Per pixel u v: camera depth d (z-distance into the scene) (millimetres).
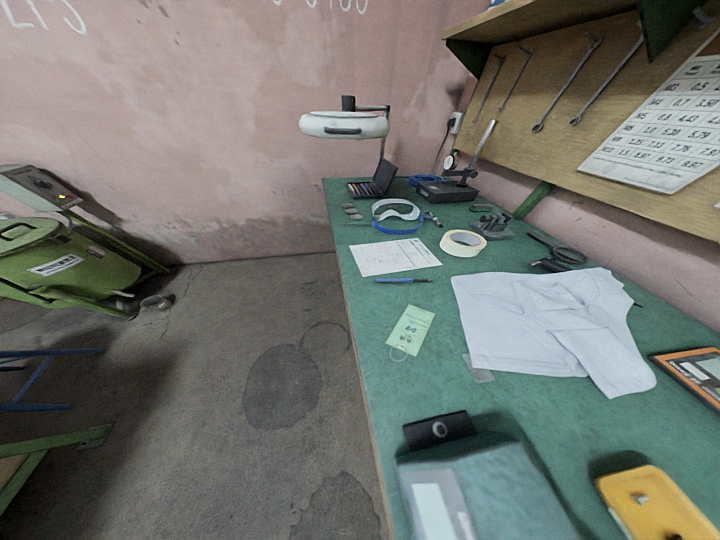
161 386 861
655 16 295
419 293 398
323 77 727
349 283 413
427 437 224
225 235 1298
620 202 413
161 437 735
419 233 578
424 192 753
